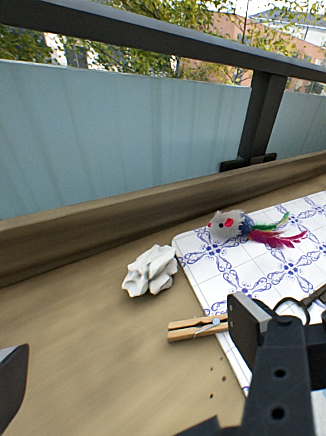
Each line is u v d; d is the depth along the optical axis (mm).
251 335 81
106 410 142
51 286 195
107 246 233
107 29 167
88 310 186
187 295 216
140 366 164
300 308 227
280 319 74
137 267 200
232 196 336
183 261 241
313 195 431
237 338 95
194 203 287
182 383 161
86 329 175
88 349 165
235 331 97
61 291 193
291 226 335
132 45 183
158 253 220
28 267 190
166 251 222
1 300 178
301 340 64
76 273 209
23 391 74
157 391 155
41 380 146
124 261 230
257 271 253
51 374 150
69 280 202
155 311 197
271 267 262
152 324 188
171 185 253
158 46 195
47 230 182
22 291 187
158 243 259
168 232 276
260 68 284
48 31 149
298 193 432
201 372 169
